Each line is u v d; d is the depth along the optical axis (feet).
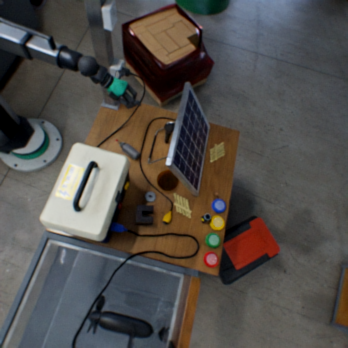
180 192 3.903
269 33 9.581
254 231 4.839
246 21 9.665
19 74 7.383
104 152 3.084
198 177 3.894
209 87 8.172
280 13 10.136
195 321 5.573
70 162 2.977
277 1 10.412
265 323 5.748
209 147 4.280
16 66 7.474
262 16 9.910
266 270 6.203
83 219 2.751
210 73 8.407
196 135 3.792
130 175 3.898
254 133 7.720
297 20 10.113
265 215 6.749
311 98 8.597
